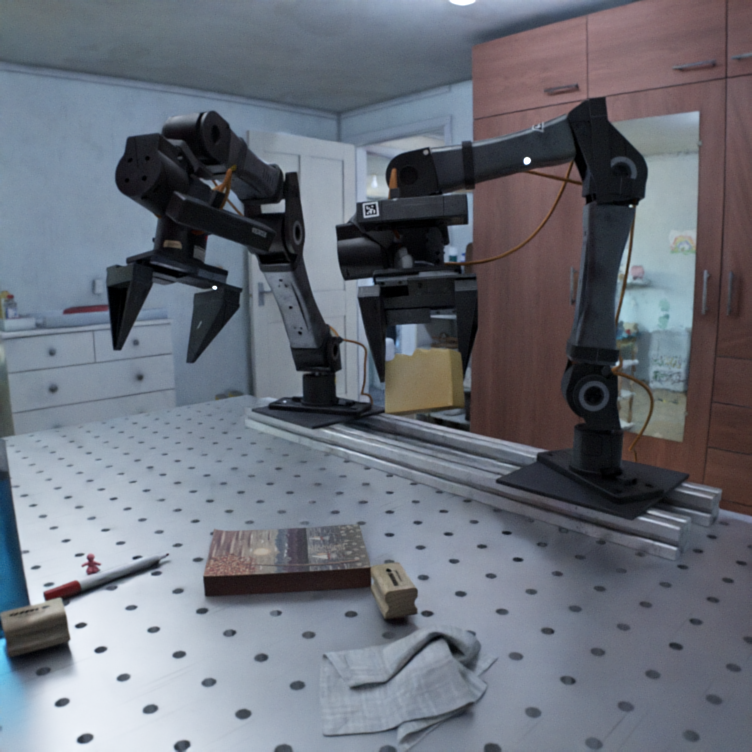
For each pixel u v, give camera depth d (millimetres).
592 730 409
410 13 2612
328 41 2965
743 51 2039
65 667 478
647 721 413
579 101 2545
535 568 655
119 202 3517
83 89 3274
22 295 3210
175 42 2883
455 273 708
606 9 2490
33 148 3141
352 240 779
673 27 2204
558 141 710
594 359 747
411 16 2646
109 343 3115
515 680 470
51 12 2409
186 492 889
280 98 4041
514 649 512
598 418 749
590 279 736
